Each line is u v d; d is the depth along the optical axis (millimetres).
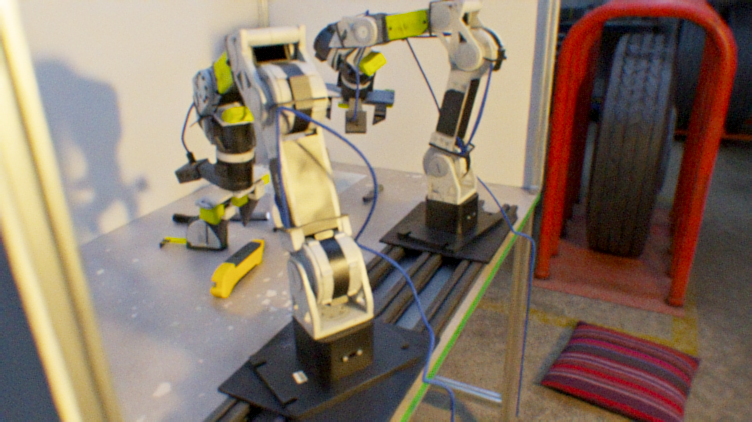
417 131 1400
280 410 613
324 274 601
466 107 931
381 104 1112
